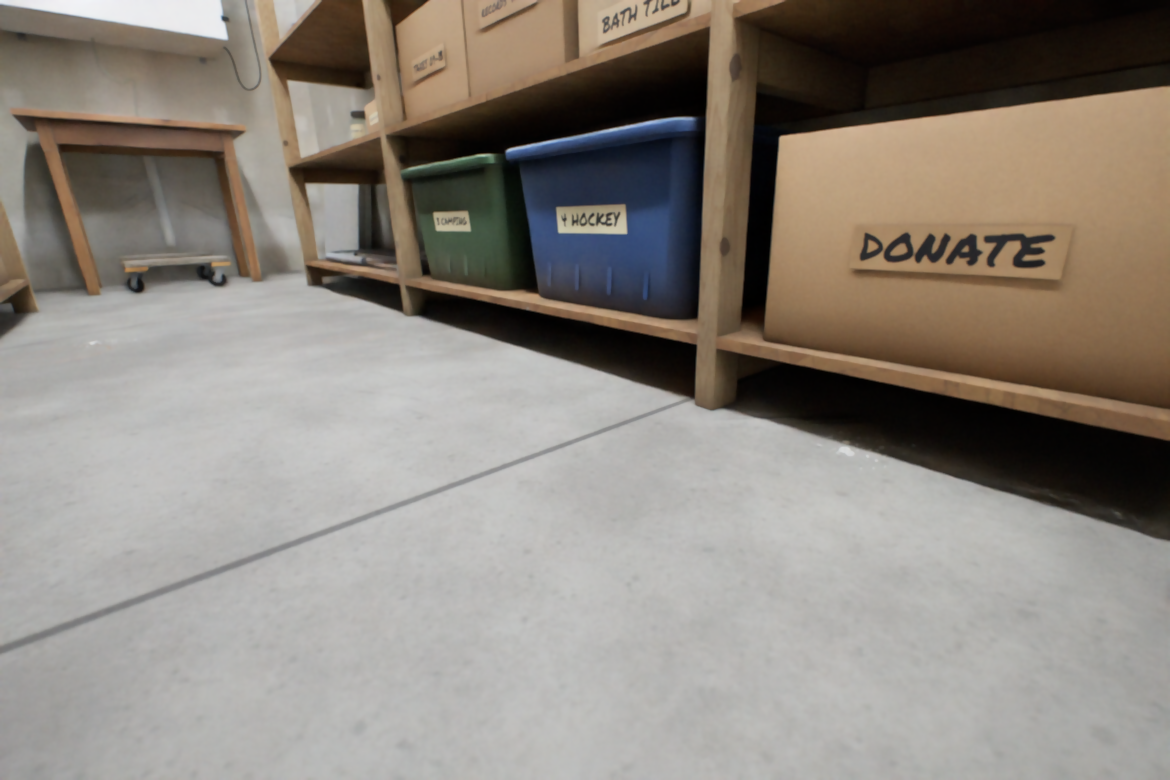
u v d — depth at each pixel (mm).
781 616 408
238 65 2957
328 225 3107
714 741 313
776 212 704
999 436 718
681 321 914
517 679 358
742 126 726
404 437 759
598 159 943
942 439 713
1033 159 507
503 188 1239
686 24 720
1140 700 333
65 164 2606
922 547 487
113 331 1565
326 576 466
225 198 2910
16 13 2201
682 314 918
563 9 962
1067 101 481
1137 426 470
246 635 401
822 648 378
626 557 483
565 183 1028
